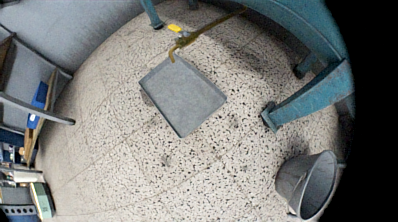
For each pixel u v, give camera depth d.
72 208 0.473
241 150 0.335
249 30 0.468
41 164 0.854
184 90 0.484
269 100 0.342
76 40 0.767
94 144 0.567
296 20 0.061
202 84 0.465
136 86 0.586
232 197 0.281
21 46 0.335
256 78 0.389
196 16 0.642
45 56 0.633
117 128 0.543
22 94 0.615
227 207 0.270
